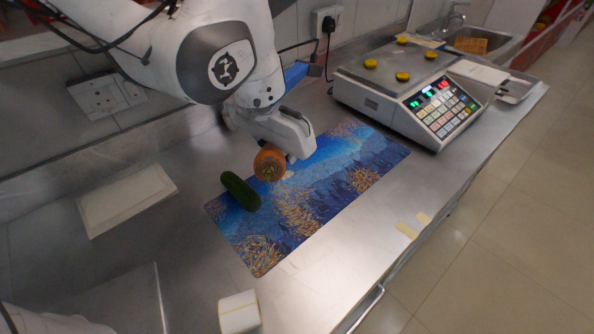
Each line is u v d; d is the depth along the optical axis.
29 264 0.516
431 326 1.182
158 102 0.678
